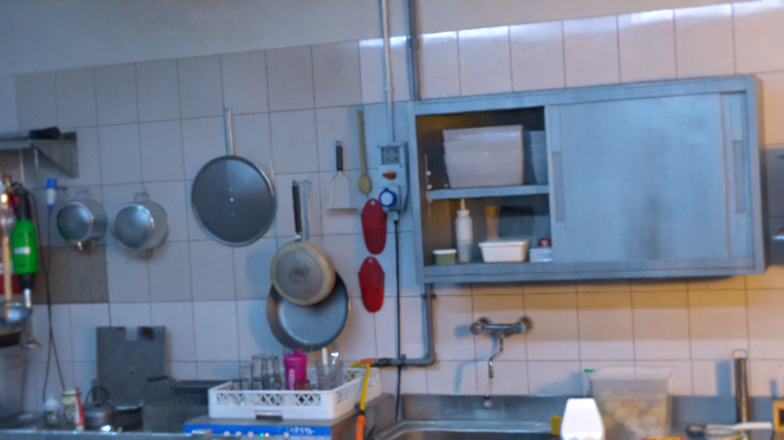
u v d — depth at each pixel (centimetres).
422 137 449.7
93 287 536.0
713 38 440.7
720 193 408.5
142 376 520.8
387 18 482.5
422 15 477.6
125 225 513.8
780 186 435.4
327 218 495.8
